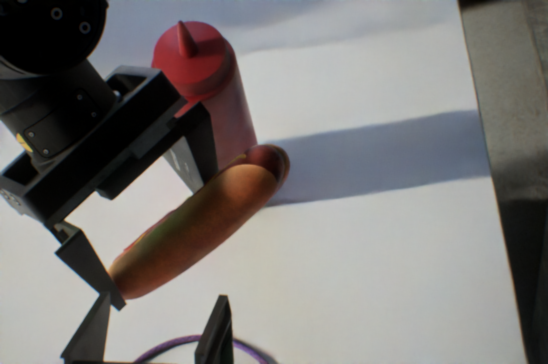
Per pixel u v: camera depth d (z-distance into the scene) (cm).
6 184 73.3
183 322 96.4
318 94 103.4
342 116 102.3
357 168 100.2
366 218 98.3
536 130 192.6
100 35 63.8
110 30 108.4
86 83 71.2
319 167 100.6
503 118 194.1
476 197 98.0
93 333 68.1
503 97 195.7
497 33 200.6
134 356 95.6
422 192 98.7
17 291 99.0
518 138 192.4
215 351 66.3
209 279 97.6
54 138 70.9
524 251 184.6
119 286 79.5
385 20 105.7
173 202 100.8
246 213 73.7
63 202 70.5
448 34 104.4
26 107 70.1
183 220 75.0
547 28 176.6
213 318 67.5
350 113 102.3
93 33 63.6
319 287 96.3
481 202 97.8
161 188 101.4
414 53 104.0
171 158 79.0
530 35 179.2
